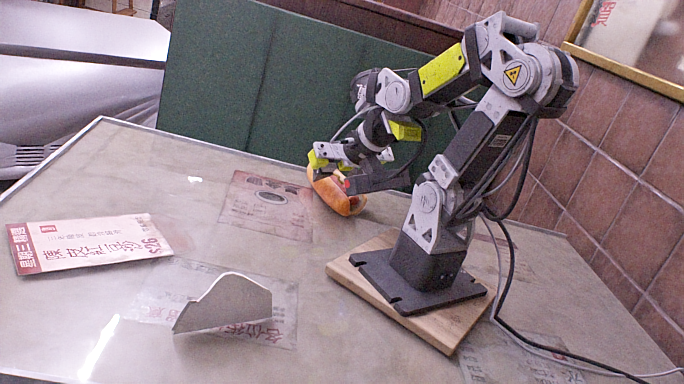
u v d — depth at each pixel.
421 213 0.692
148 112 2.105
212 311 0.545
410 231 0.709
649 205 0.922
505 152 0.586
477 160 0.648
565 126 1.245
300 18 1.302
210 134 1.421
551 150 1.276
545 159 1.292
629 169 0.995
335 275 0.706
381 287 0.683
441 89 0.686
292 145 1.446
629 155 1.003
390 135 0.786
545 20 1.470
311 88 1.378
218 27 1.301
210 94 1.372
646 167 0.954
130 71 1.976
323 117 1.414
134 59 1.961
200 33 1.305
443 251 0.696
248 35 1.312
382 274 0.713
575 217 1.118
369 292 0.681
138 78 2.009
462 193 0.670
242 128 1.417
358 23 1.355
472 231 0.714
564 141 1.230
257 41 1.320
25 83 1.773
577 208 1.119
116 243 0.635
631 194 0.973
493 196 1.516
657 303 0.853
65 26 2.052
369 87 0.772
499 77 0.591
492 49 0.598
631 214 0.959
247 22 1.299
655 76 0.959
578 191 1.130
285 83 1.369
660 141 0.936
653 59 0.986
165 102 1.377
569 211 1.144
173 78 1.350
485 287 0.766
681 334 0.796
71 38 1.934
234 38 1.314
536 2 1.554
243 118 1.405
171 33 1.341
